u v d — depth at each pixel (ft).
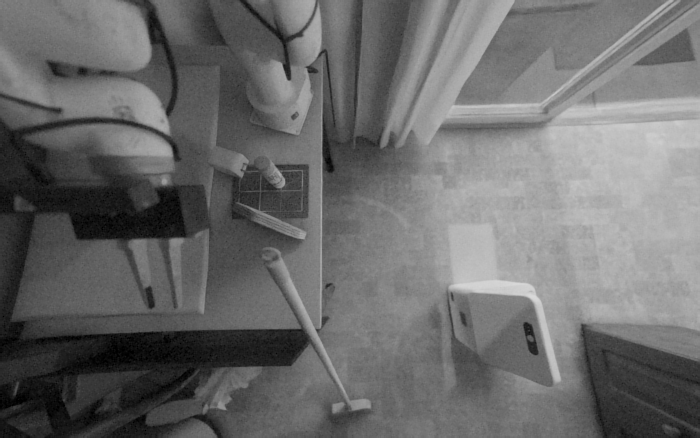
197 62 2.256
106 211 0.828
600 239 4.944
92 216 1.030
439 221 5.003
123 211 0.827
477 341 3.739
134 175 0.993
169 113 1.139
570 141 5.249
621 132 5.272
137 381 4.580
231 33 1.353
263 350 1.969
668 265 4.871
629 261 4.881
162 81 2.222
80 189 0.795
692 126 5.279
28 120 0.849
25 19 0.711
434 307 4.755
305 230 2.028
